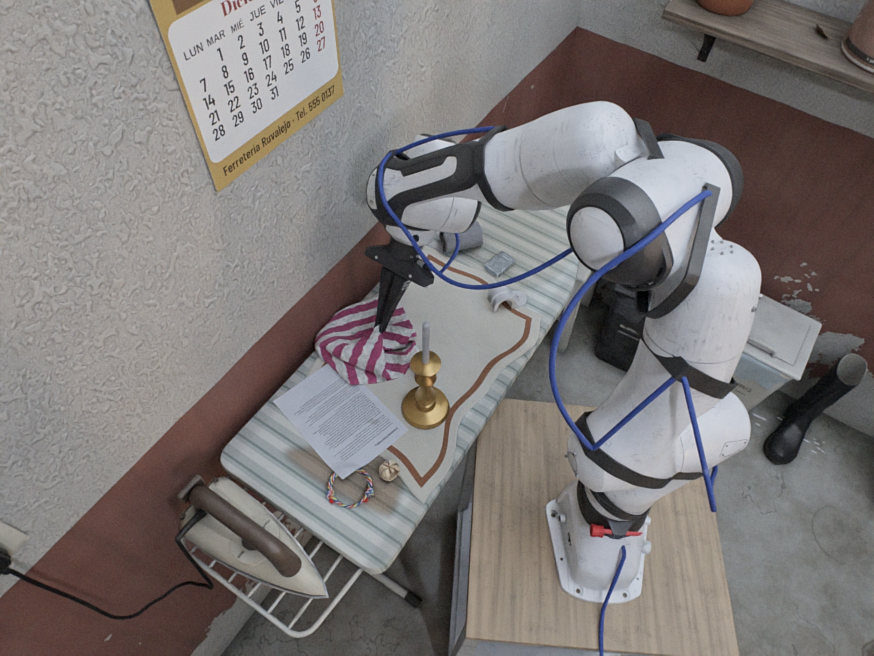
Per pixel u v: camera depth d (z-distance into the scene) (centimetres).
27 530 76.5
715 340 61.7
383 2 87.0
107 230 65.1
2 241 55.6
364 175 105.9
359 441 105.6
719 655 96.7
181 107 65.7
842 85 138.9
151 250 71.9
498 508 108.4
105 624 103.5
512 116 154.6
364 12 84.5
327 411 108.5
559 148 65.0
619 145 63.2
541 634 97.2
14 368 63.4
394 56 96.1
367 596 171.8
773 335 178.5
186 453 99.7
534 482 111.5
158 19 57.9
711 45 147.9
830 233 165.5
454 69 115.5
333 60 83.1
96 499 85.4
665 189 57.8
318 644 164.3
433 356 97.1
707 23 125.5
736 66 148.7
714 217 62.3
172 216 72.2
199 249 79.0
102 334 71.6
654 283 60.2
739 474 198.5
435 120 119.0
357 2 82.2
